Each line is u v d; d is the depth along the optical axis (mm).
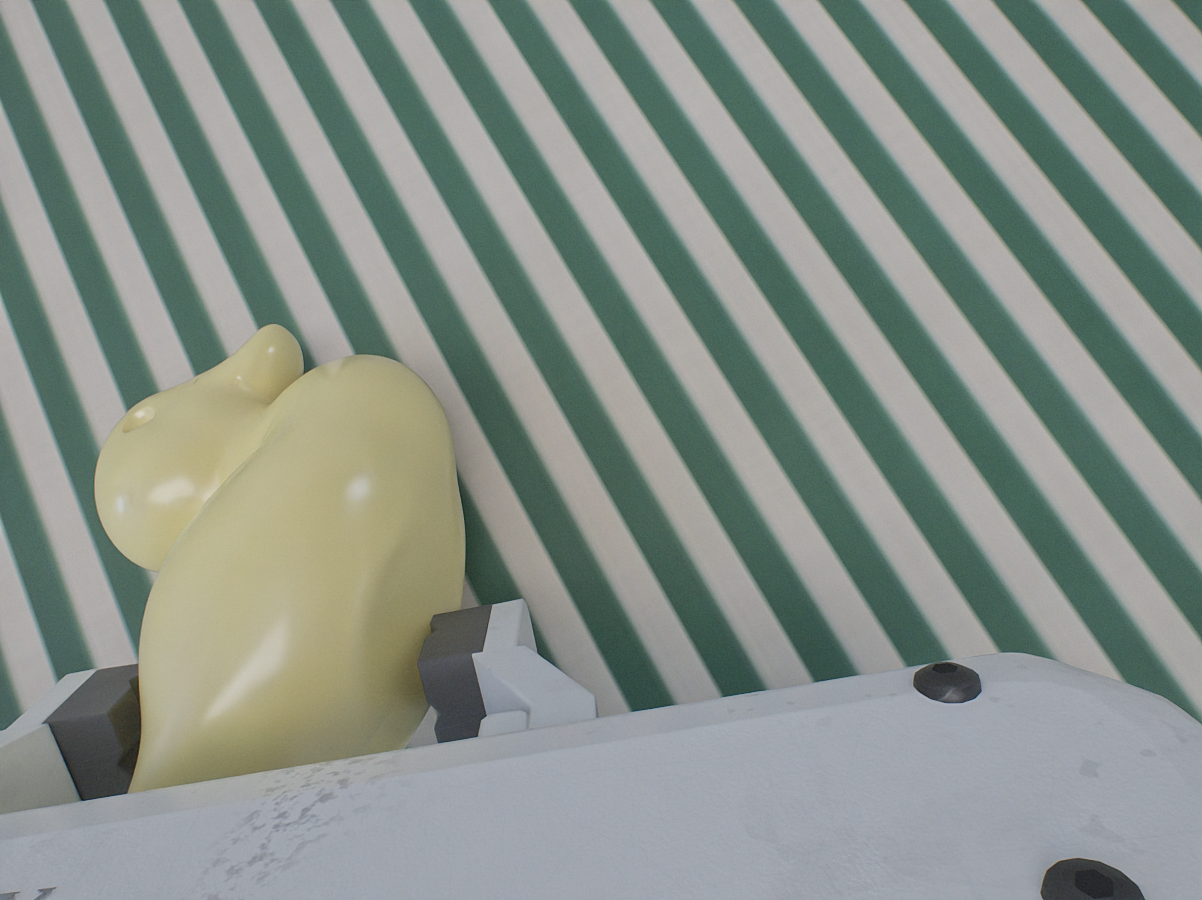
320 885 63
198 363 164
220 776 101
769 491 150
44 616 154
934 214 161
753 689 142
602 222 165
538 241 165
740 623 145
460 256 166
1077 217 159
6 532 159
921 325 156
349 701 107
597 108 172
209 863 67
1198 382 149
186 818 73
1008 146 163
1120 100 164
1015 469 148
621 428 155
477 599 149
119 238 173
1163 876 52
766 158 166
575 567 149
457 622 121
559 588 149
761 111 169
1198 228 156
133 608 153
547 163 170
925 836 58
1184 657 138
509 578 150
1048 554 144
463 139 172
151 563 134
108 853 70
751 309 159
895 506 148
